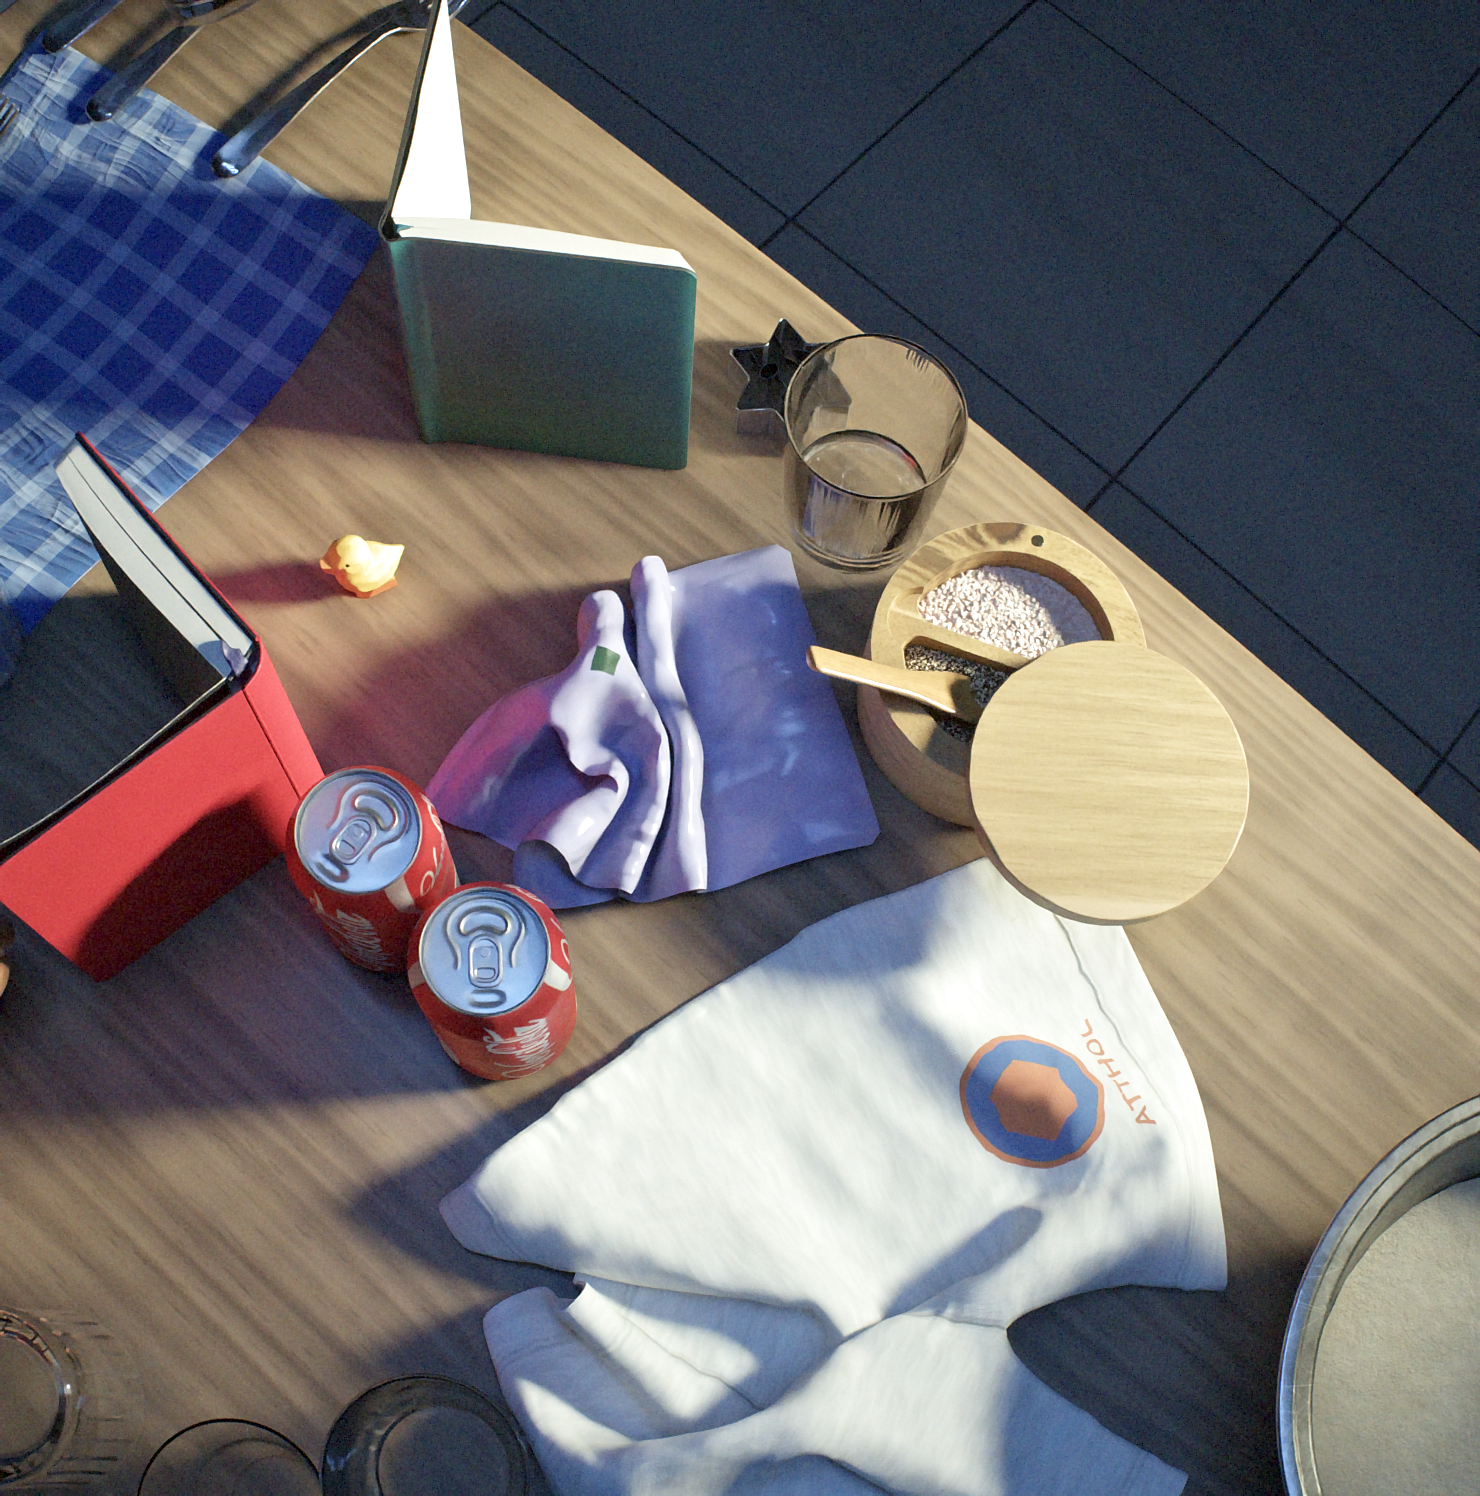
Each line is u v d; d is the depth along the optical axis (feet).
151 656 3.043
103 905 2.638
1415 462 6.347
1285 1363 2.442
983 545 2.927
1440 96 6.850
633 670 2.844
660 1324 2.720
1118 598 2.909
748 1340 2.728
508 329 2.821
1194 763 2.792
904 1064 2.863
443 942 2.530
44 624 3.053
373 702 3.034
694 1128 2.815
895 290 6.458
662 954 2.929
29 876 2.401
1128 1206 2.729
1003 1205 2.816
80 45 3.413
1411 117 6.809
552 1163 2.731
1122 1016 2.910
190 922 2.912
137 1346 2.707
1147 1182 2.754
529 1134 2.746
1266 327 6.483
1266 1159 2.863
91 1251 2.747
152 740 2.393
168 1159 2.797
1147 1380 2.752
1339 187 6.687
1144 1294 2.793
